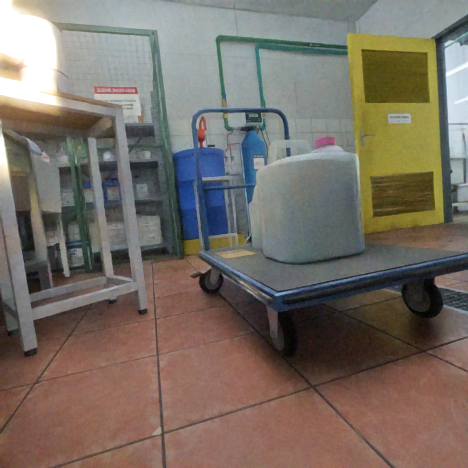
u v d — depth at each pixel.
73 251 2.298
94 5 3.058
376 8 3.666
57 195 2.058
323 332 0.789
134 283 1.082
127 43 3.172
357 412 0.474
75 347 0.860
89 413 0.544
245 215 3.679
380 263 0.698
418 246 1.933
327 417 0.470
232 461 0.405
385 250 0.864
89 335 0.947
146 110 3.266
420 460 0.376
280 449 0.417
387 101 2.887
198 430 0.471
